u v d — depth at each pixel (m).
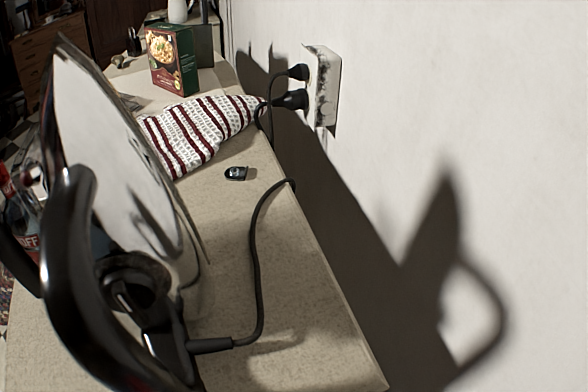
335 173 0.526
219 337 0.228
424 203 0.315
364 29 0.337
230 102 0.471
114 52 2.342
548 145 0.162
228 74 0.634
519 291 0.206
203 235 0.331
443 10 0.216
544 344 0.179
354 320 0.272
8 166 1.755
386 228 0.402
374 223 0.432
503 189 0.211
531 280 0.193
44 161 0.127
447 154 0.266
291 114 0.686
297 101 0.452
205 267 0.247
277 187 0.383
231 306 0.274
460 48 0.214
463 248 0.268
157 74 0.575
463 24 0.202
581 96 0.128
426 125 0.284
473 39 0.198
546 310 0.179
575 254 0.152
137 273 0.165
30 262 0.229
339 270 0.606
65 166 0.120
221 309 0.271
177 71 0.520
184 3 1.377
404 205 0.352
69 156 0.120
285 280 0.297
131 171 0.156
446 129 0.259
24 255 0.220
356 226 0.491
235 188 0.384
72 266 0.085
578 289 0.150
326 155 0.546
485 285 0.245
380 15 0.300
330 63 0.406
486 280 0.243
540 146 0.169
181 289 0.206
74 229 0.093
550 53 0.140
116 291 0.148
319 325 0.265
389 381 0.474
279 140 0.836
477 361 0.261
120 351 0.093
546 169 0.168
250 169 0.410
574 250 0.153
